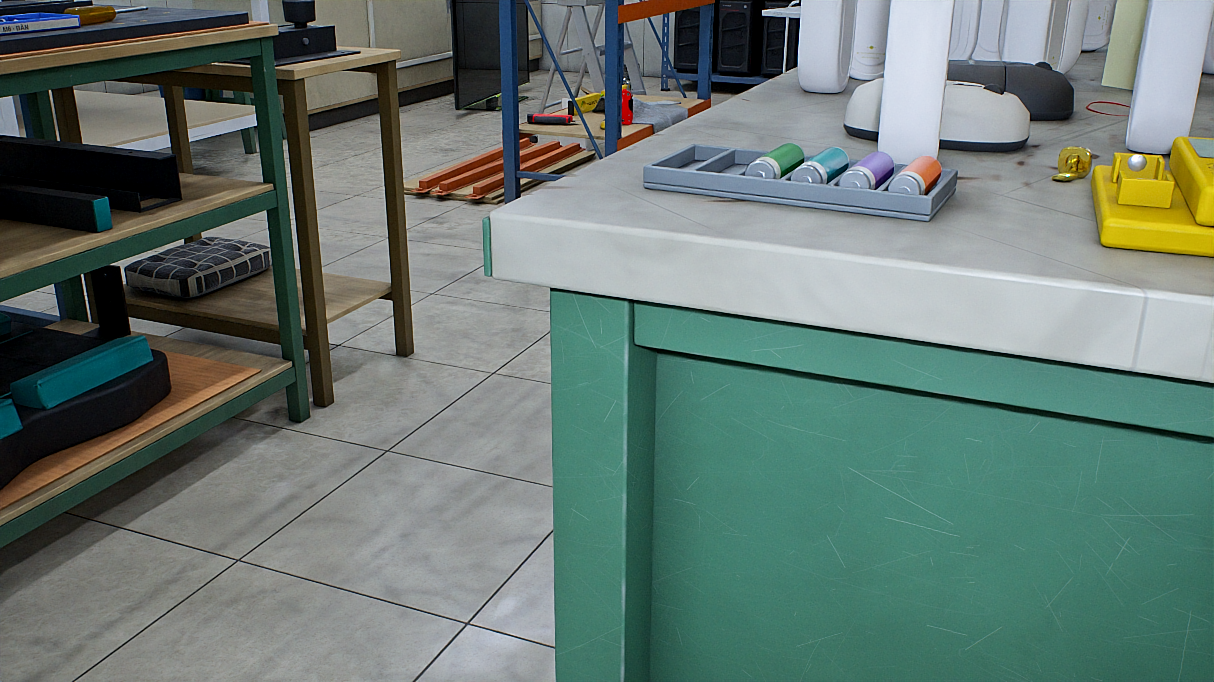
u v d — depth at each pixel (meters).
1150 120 0.591
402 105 5.581
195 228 1.802
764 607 0.572
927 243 0.443
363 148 4.598
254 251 2.444
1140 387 0.425
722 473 0.555
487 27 5.438
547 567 1.669
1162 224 0.428
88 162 1.902
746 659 0.587
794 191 0.495
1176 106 0.583
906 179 0.478
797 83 0.856
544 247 0.481
